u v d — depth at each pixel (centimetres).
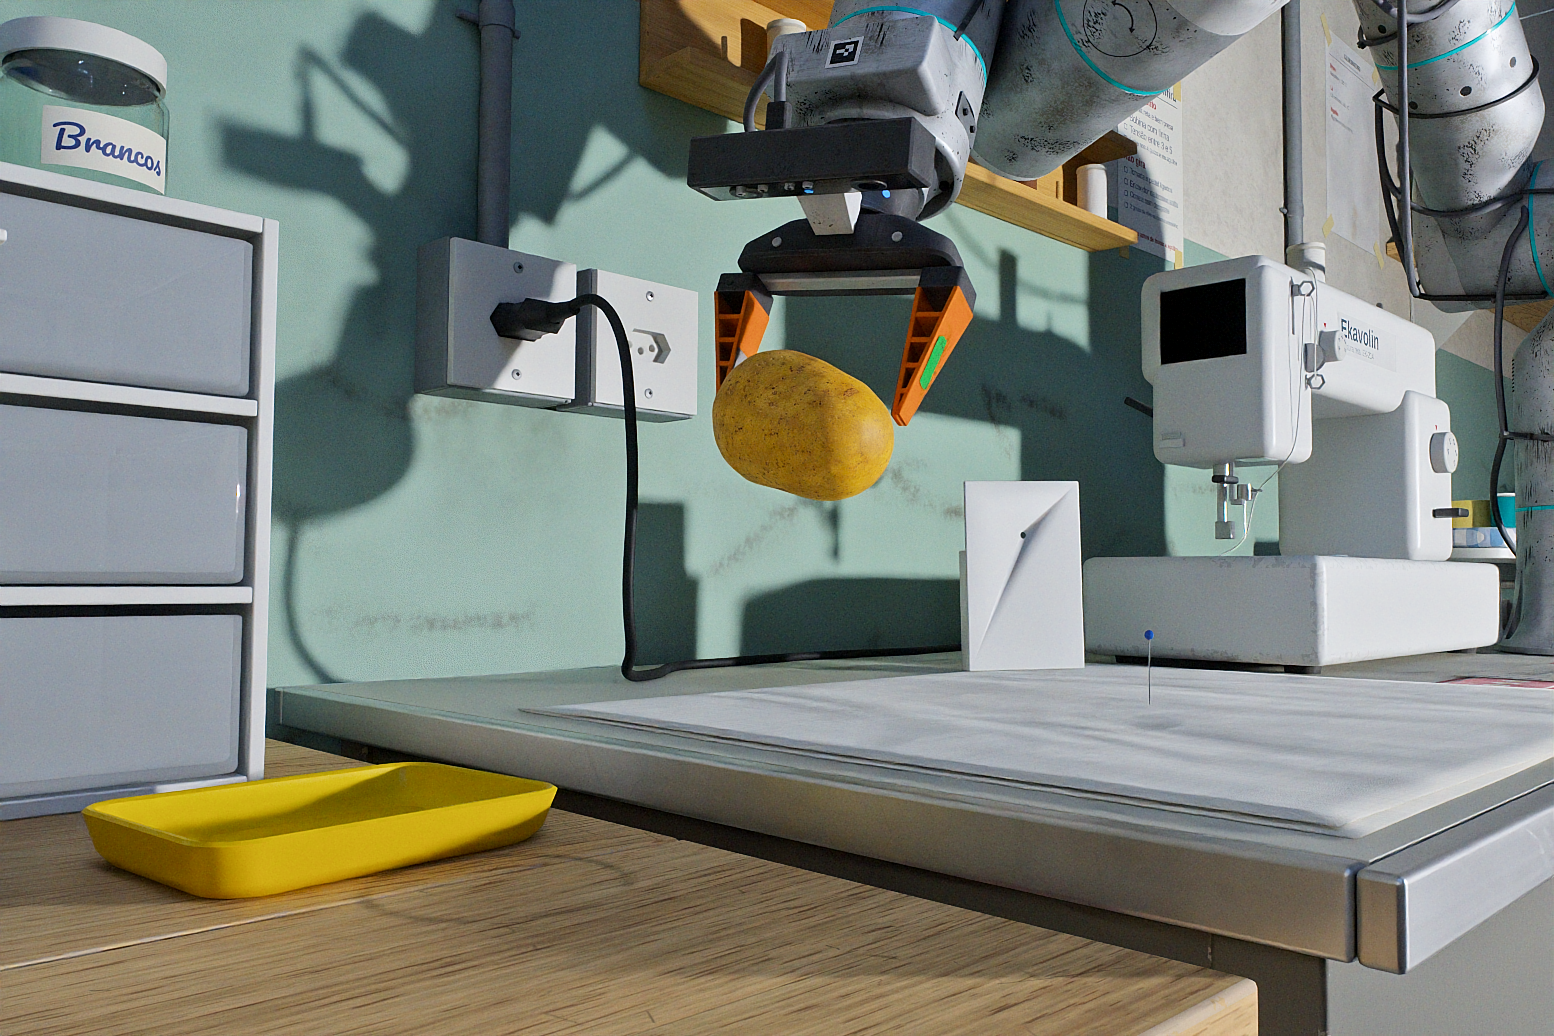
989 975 23.9
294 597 65.9
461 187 73.9
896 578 102.1
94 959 24.5
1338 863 25.0
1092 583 85.1
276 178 65.9
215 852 28.0
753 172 60.0
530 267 72.3
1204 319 81.9
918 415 104.9
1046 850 29.7
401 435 70.6
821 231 63.7
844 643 97.3
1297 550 102.3
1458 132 98.2
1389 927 24.1
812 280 65.6
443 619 72.2
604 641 80.5
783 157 59.3
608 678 69.4
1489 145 98.1
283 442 65.7
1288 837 27.5
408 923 27.2
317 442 67.0
